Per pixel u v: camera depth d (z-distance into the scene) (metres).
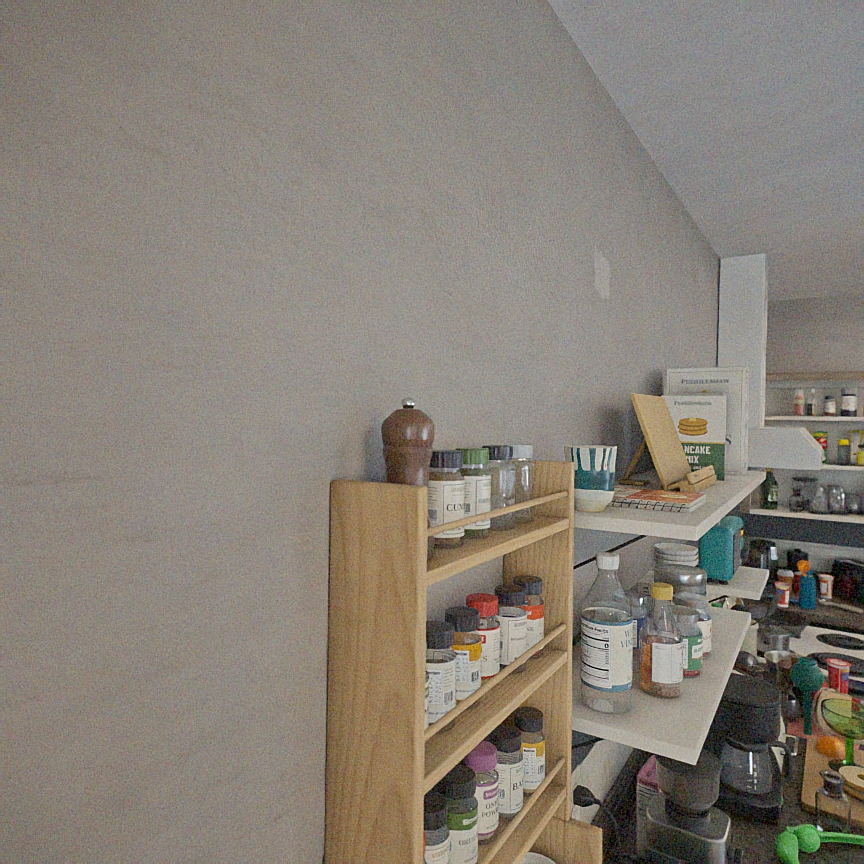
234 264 0.528
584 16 1.122
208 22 0.504
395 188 0.720
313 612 0.617
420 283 0.767
